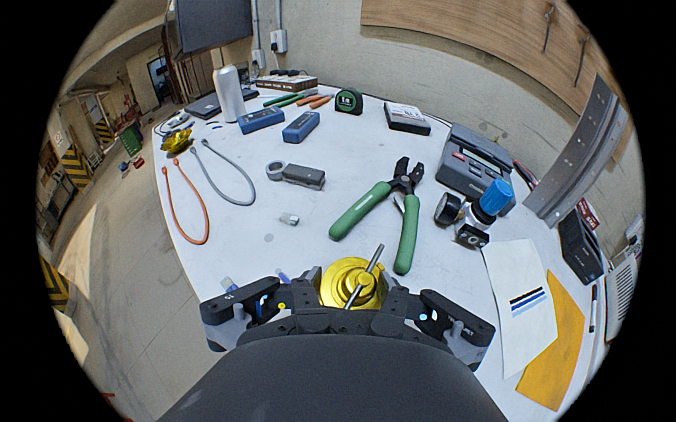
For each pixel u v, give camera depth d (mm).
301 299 75
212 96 555
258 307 82
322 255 187
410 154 318
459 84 392
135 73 2184
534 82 215
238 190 243
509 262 171
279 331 56
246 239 193
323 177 244
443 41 327
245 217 213
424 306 92
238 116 393
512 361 89
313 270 136
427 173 285
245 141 333
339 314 74
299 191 245
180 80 2340
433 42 348
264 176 263
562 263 159
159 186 246
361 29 438
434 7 248
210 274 161
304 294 82
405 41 396
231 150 312
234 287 147
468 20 222
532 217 232
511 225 219
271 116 360
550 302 117
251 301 78
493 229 213
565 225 188
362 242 199
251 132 359
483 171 236
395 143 340
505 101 322
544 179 192
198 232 193
